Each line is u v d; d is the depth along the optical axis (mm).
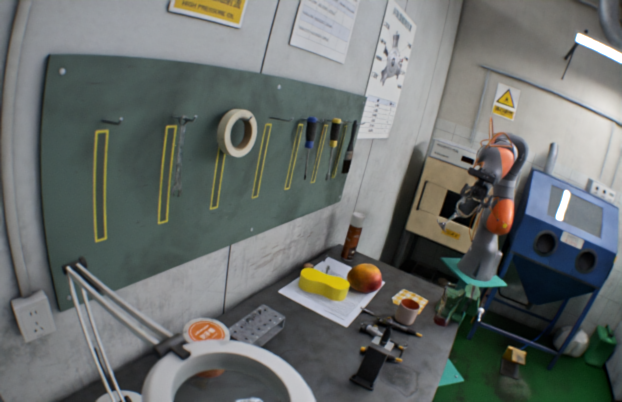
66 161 465
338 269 1559
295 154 1138
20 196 406
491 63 2667
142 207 665
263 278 1285
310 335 1089
